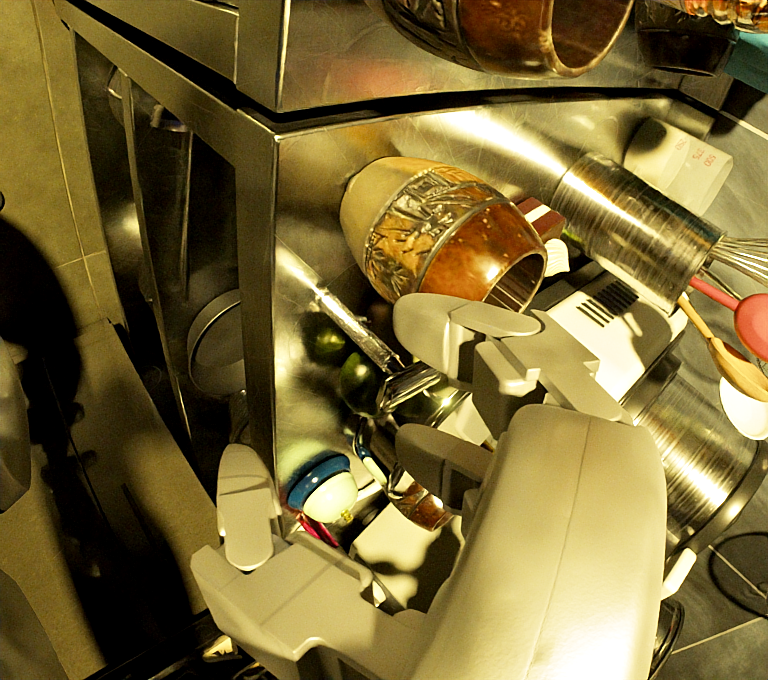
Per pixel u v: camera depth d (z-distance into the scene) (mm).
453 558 668
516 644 63
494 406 129
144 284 954
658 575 70
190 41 265
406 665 71
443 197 239
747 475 470
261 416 411
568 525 75
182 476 865
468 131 322
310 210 275
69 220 965
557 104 372
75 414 907
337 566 104
